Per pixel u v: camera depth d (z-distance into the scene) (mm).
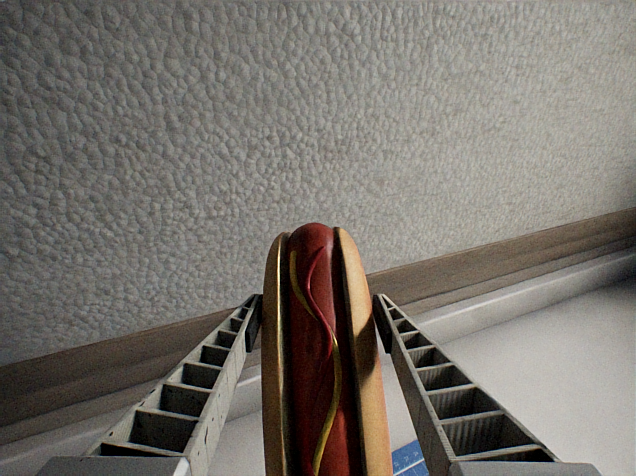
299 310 132
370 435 115
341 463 113
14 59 138
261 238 231
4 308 190
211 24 157
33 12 133
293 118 196
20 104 146
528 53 235
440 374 97
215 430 85
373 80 202
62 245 184
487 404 84
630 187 389
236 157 195
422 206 275
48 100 149
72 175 168
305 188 223
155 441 82
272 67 177
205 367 97
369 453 113
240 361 112
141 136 171
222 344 118
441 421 76
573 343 384
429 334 354
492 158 276
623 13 248
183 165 186
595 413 314
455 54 214
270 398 122
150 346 235
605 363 362
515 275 394
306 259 137
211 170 193
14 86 143
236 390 280
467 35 210
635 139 341
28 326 201
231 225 217
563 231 371
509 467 62
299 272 136
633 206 416
